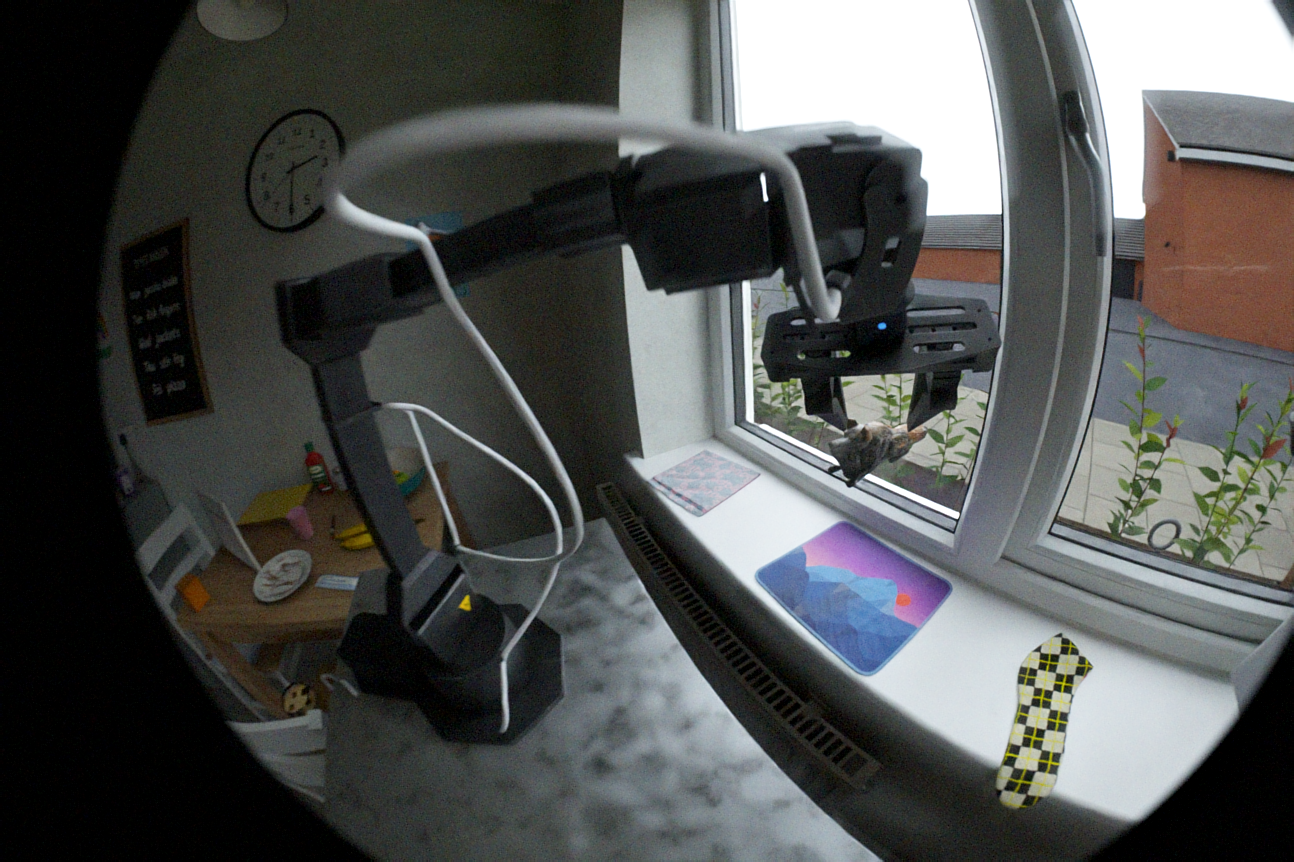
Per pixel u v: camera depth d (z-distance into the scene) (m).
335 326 0.123
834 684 0.323
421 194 0.853
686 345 0.751
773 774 0.166
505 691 0.194
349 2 0.429
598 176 0.121
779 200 0.131
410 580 0.188
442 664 0.183
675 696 0.256
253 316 0.500
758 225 0.109
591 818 0.108
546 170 1.098
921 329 0.217
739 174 0.099
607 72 0.620
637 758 0.180
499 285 1.074
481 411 1.083
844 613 0.336
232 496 0.393
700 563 0.591
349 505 0.632
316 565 0.384
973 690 0.195
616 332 0.735
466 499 1.060
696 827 0.113
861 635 0.301
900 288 0.152
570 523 1.333
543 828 0.085
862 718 0.283
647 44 0.577
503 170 1.008
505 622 0.258
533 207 0.123
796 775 0.291
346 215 0.054
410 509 0.701
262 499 0.449
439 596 0.219
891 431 0.265
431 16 0.675
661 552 0.668
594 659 0.293
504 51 0.889
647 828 0.108
